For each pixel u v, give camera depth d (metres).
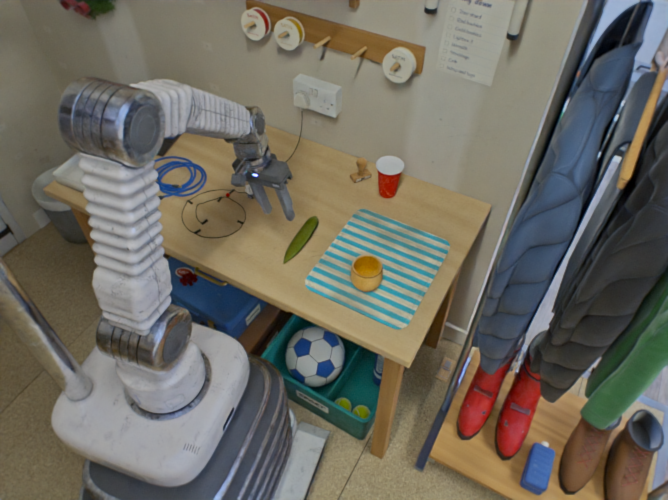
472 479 1.693
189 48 1.776
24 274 2.355
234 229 1.512
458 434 1.769
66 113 0.701
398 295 1.359
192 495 1.110
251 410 1.236
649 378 0.985
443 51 1.337
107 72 2.089
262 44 1.611
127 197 0.760
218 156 1.719
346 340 2.093
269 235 1.497
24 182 2.368
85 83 0.711
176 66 1.868
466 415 1.739
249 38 1.620
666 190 0.760
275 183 1.193
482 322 1.140
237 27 1.615
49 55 2.207
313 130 1.747
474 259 1.780
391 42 1.372
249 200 1.588
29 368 2.058
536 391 1.657
